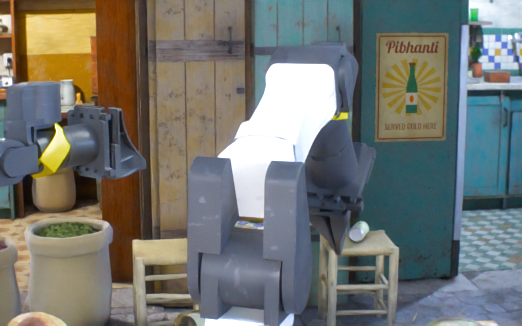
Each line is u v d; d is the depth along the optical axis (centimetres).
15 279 347.5
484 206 548.3
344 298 376.3
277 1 350.1
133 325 359.6
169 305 377.7
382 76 387.9
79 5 572.1
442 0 384.1
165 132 363.7
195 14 355.6
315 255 371.3
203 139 365.4
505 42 581.5
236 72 361.1
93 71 544.9
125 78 399.5
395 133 393.2
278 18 351.3
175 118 362.9
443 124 394.4
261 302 65.9
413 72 388.8
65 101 568.4
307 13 352.1
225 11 356.2
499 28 579.3
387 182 397.4
